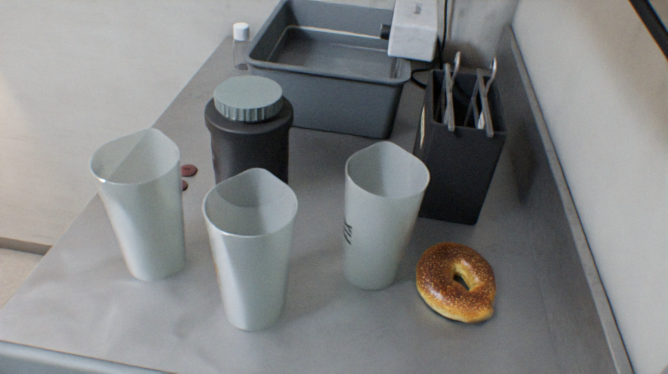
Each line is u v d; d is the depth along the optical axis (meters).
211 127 0.600
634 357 0.405
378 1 1.013
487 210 0.695
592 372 0.437
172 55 1.165
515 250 0.637
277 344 0.508
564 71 0.663
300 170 0.738
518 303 0.570
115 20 1.133
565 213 0.549
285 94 0.787
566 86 0.647
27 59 1.237
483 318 0.537
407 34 0.765
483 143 0.586
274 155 0.626
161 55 1.169
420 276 0.564
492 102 0.663
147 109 1.272
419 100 0.930
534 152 0.686
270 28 0.880
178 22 1.111
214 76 0.950
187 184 0.692
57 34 1.179
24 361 0.459
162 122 0.814
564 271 0.528
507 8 0.981
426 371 0.496
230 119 0.599
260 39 0.825
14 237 1.693
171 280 0.563
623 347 0.416
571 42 0.653
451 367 0.501
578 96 0.603
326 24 0.997
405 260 0.611
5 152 1.449
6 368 0.474
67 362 0.457
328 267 0.594
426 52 0.778
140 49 1.168
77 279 0.555
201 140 0.782
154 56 1.174
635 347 0.406
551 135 0.675
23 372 0.474
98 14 1.130
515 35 0.953
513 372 0.501
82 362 0.457
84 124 1.336
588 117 0.565
